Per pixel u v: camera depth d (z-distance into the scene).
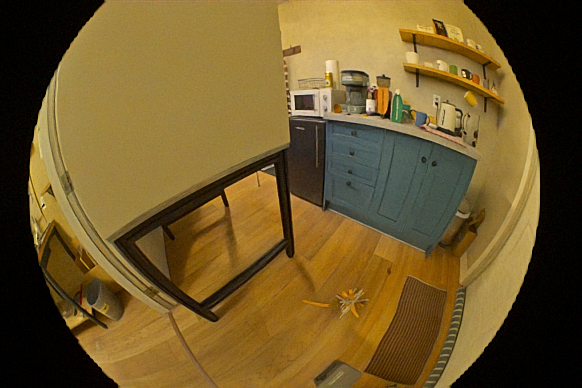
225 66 0.362
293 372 0.430
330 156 1.192
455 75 0.407
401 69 0.839
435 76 0.620
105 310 0.337
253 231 1.378
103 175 0.206
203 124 0.390
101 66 0.095
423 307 0.544
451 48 0.332
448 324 0.325
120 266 0.431
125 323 0.439
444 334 0.284
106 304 0.377
